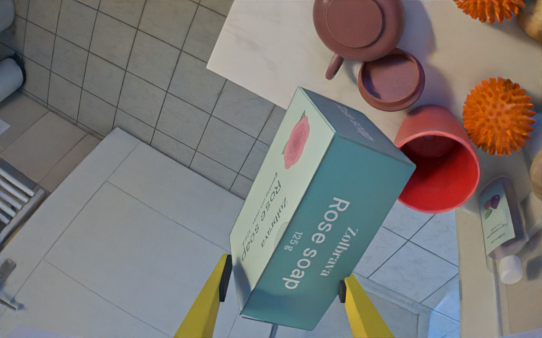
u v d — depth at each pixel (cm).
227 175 178.3
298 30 47.0
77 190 146.8
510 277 39.5
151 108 168.0
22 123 172.0
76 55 161.6
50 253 125.0
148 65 155.9
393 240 175.4
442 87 46.1
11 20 156.1
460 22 40.9
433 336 210.1
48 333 8.5
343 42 41.4
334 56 43.5
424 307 195.5
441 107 46.8
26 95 184.0
